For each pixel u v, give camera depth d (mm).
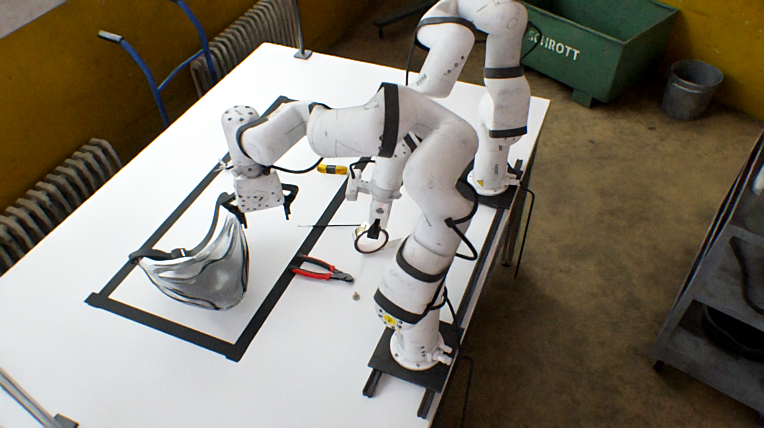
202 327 1397
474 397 2217
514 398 2210
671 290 2554
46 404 1264
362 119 881
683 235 2786
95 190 2186
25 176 2075
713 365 2070
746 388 1982
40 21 1977
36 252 1587
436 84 1257
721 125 3400
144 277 1514
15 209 1944
